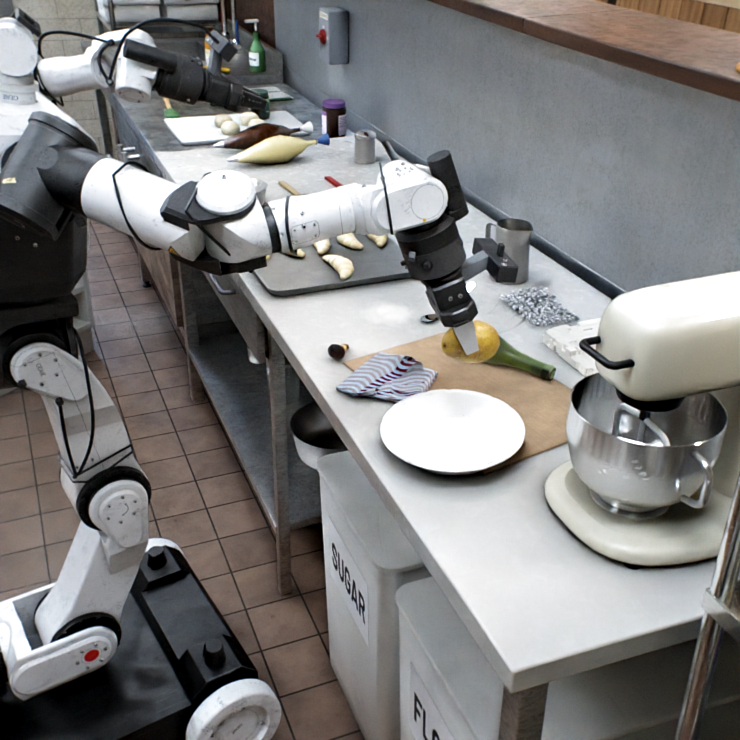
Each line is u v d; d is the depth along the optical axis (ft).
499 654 3.671
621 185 6.375
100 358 11.731
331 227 4.100
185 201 3.968
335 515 6.306
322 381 5.497
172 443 10.082
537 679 3.665
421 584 5.419
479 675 4.844
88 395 5.470
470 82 8.097
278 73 12.787
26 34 4.552
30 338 5.206
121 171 4.109
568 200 6.989
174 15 15.086
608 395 4.466
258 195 8.002
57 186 4.149
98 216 4.146
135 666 6.661
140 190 4.045
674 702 4.741
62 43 15.965
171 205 3.952
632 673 4.889
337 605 6.771
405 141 9.577
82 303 11.533
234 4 13.592
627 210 6.357
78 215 4.870
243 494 9.299
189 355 10.525
